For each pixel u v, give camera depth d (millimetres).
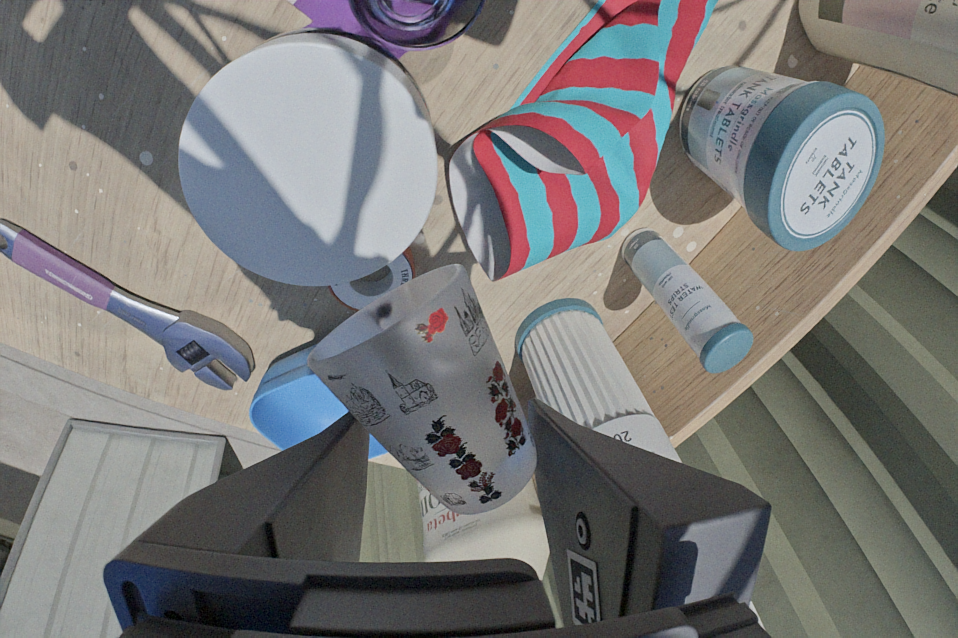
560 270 288
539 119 161
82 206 186
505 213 198
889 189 191
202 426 1537
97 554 1049
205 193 112
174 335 240
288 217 124
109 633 893
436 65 191
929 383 222
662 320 312
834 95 138
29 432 1354
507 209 199
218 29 156
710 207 278
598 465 78
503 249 240
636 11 163
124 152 177
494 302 294
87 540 1067
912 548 206
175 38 152
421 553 709
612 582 67
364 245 135
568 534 91
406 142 116
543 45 193
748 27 198
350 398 95
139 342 252
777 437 332
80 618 874
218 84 94
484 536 244
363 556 849
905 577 201
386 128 112
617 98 178
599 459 80
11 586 827
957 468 188
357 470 108
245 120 102
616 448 85
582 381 252
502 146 205
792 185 164
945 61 121
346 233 131
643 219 274
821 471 288
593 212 220
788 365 344
